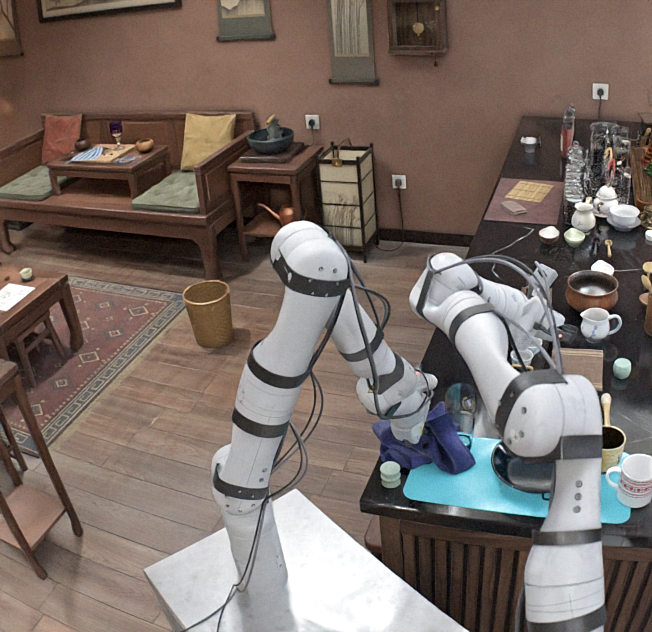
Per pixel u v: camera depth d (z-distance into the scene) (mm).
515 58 3784
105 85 4677
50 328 3273
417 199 4304
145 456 2692
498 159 4047
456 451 1421
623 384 1658
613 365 1695
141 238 4721
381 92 4101
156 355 3390
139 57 4503
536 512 1302
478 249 2404
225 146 4095
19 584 1996
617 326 1834
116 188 4424
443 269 991
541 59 3741
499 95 3895
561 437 724
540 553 702
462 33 3818
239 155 4241
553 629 653
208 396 3071
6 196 4387
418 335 3456
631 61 3588
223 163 4060
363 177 4078
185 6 4253
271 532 1152
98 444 2754
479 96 3933
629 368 1670
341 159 3981
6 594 1941
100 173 4171
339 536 1334
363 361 1087
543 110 3851
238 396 1036
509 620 1427
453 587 1419
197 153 4367
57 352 3412
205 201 3880
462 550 1359
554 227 2446
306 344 990
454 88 3959
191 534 2296
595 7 3535
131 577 2090
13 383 1963
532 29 3690
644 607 1291
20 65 4856
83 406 2991
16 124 5095
